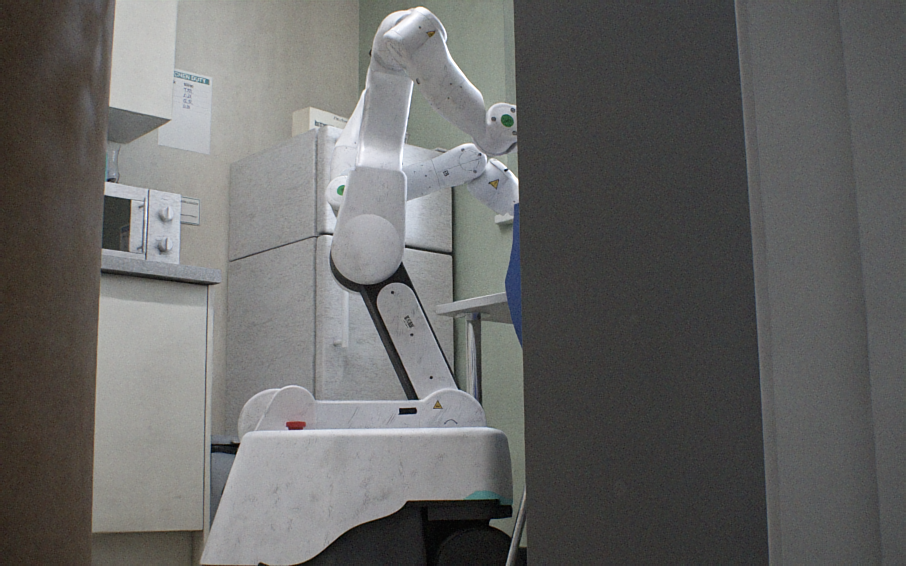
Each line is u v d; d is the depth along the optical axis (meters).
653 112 0.899
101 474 3.084
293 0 4.505
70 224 0.747
